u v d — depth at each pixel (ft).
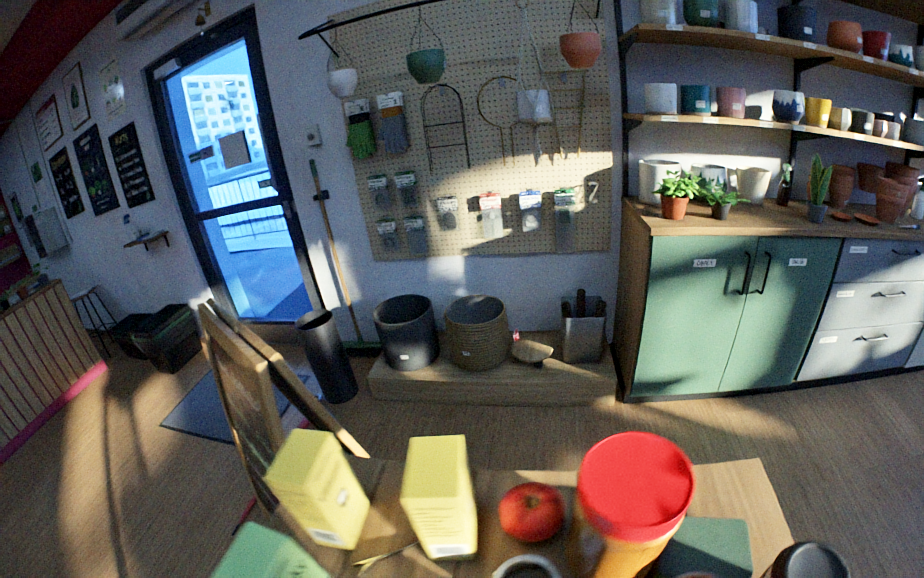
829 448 3.432
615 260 5.533
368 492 1.305
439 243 5.860
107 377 7.331
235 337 2.359
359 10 4.249
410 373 5.774
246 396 2.526
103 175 6.415
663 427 4.641
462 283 6.222
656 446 0.792
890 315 3.401
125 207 6.820
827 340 3.853
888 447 2.986
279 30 4.554
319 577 0.824
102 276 8.315
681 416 4.737
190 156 6.067
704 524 0.879
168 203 6.518
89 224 7.399
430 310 5.687
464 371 5.663
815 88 3.498
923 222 3.077
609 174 4.856
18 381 4.979
